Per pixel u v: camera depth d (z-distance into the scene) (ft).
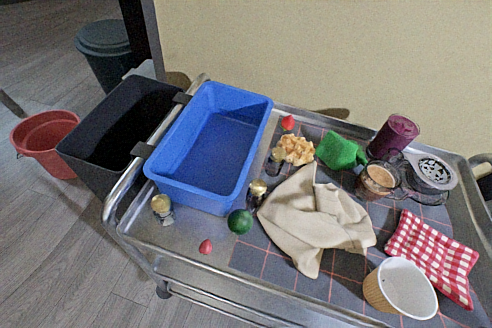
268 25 2.088
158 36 2.487
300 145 2.139
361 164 2.161
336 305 1.488
